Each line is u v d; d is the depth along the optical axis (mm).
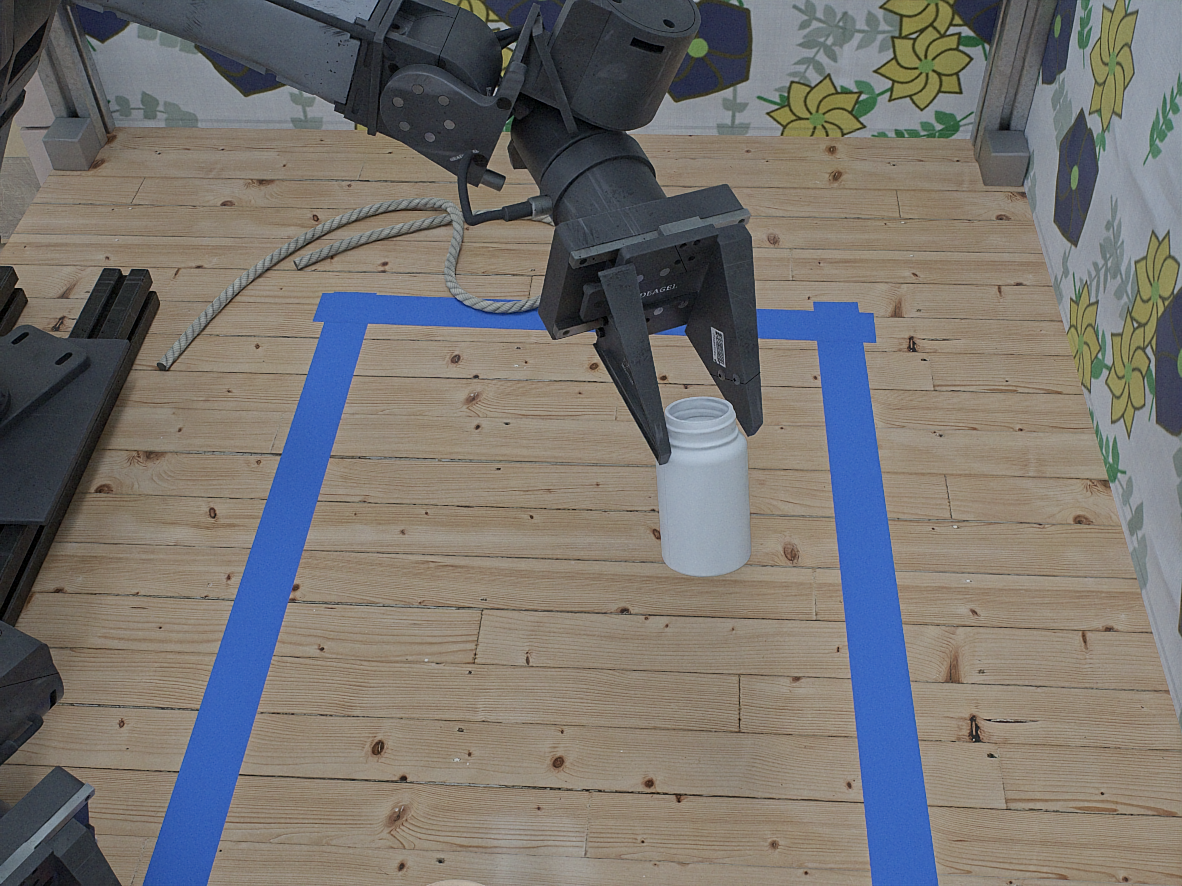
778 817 771
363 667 852
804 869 748
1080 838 757
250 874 754
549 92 650
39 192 1236
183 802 787
